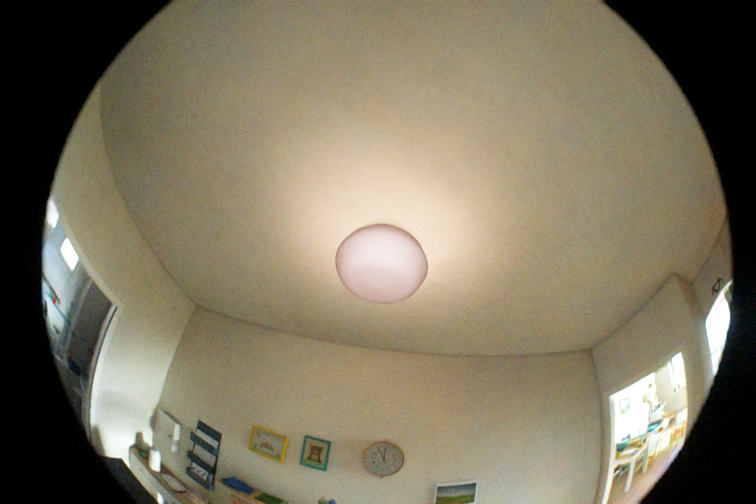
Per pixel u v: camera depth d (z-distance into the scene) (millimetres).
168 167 529
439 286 917
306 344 1522
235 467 765
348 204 661
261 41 258
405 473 930
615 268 671
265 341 1495
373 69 353
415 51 309
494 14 181
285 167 571
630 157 310
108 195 455
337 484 847
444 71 339
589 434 869
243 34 221
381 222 701
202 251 936
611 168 376
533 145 428
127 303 748
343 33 275
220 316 1584
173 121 380
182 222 776
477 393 1309
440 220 667
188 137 449
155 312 1059
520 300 935
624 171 357
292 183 614
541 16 128
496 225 648
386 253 554
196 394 1063
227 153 522
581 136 354
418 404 1268
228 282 1139
